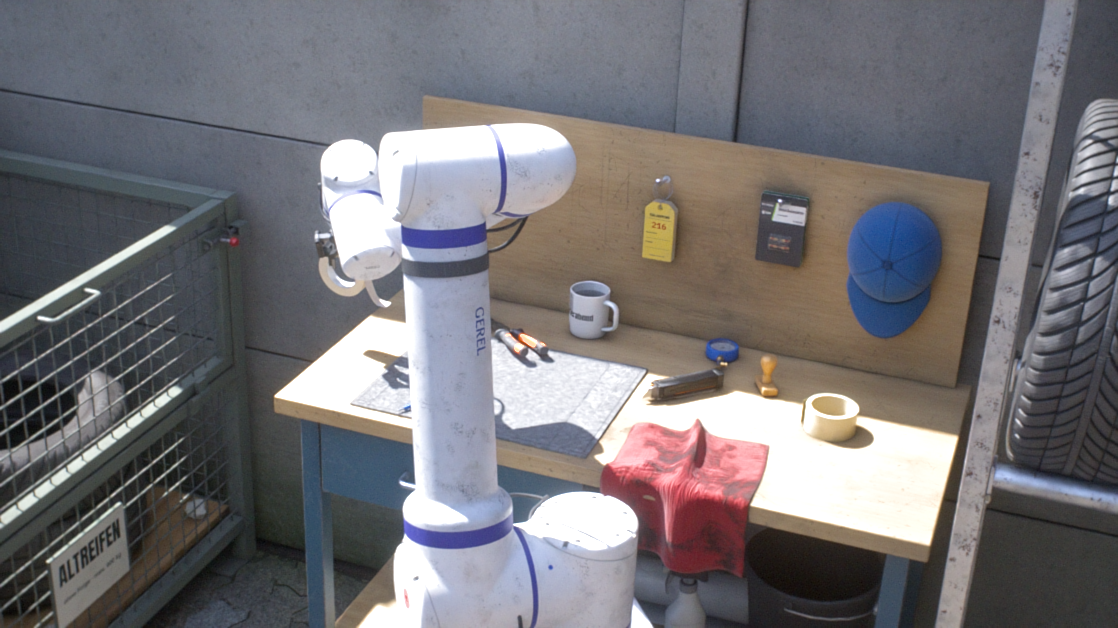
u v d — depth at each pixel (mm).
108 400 3031
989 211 2794
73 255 3625
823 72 2805
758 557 2990
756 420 2719
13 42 3445
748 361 2936
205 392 3323
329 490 2795
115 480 3282
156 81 3345
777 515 2444
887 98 2781
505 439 2612
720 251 2930
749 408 2759
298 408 2712
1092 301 2043
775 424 2708
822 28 2774
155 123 3390
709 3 2813
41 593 3197
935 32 2704
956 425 2733
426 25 3058
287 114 3256
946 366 2855
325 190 2586
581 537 2151
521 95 3042
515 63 3020
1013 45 2664
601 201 2980
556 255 3062
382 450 2714
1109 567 2981
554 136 2037
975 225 2731
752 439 2654
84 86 3421
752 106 2879
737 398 2793
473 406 2050
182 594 3556
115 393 3346
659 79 2925
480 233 2015
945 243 2764
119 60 3359
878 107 2794
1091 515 2952
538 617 2140
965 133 2755
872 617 3220
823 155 2867
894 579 2459
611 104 2981
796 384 2855
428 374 2035
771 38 2816
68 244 3618
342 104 3198
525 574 2120
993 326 2171
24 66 3460
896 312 2795
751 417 2728
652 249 2942
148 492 3676
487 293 2049
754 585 2866
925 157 2798
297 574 3652
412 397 2072
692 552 2500
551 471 2569
